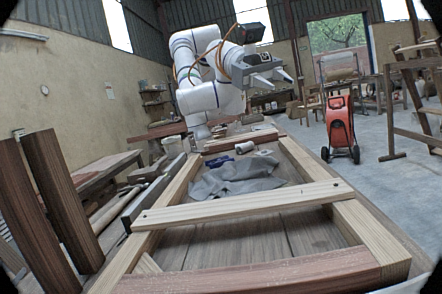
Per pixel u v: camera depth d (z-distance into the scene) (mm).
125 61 4427
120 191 813
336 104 2344
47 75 2385
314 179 500
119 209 665
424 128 1965
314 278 246
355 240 306
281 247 375
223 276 285
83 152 2813
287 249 366
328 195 392
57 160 374
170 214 463
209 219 425
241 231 448
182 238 470
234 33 7530
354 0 6851
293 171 684
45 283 308
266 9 7227
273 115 7609
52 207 369
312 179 508
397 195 1563
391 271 233
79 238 384
